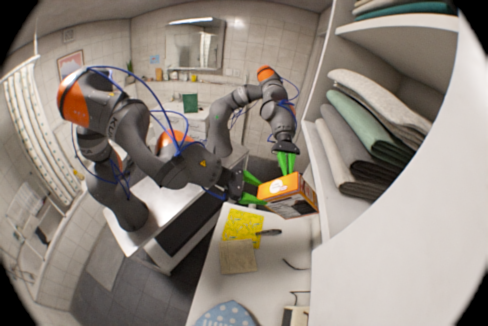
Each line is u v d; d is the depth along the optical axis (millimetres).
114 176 489
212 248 654
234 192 417
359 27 142
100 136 349
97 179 419
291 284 553
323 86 353
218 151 1202
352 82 204
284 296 508
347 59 282
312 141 343
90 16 456
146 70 1832
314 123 430
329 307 85
